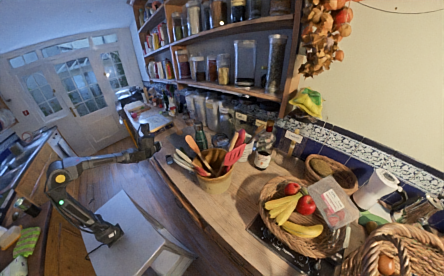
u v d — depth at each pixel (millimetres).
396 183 274
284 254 336
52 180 210
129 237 437
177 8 755
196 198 551
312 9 217
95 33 1444
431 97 176
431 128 198
